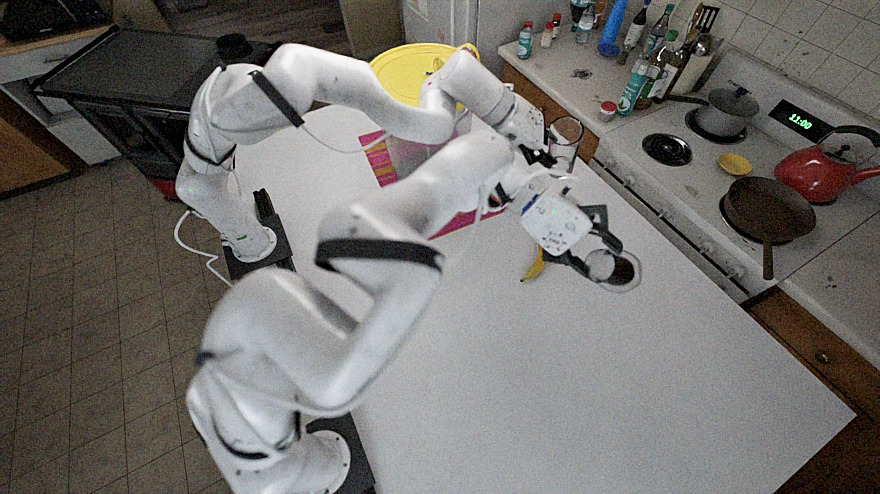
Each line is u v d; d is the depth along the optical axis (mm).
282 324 336
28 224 2305
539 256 1043
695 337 936
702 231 1185
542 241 642
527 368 895
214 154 700
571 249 1090
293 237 1121
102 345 1863
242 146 1355
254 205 1194
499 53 1763
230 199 856
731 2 1371
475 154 468
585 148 1566
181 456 1584
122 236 2248
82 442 1616
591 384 873
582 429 819
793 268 1051
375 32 3228
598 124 1417
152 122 1775
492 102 638
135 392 1733
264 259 1023
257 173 1276
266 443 329
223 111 579
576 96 1519
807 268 1050
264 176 1268
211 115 594
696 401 850
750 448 796
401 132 638
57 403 1708
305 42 3537
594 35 1798
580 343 929
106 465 1567
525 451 795
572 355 912
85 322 1933
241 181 1255
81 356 1832
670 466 778
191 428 1645
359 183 1246
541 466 779
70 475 1547
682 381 875
